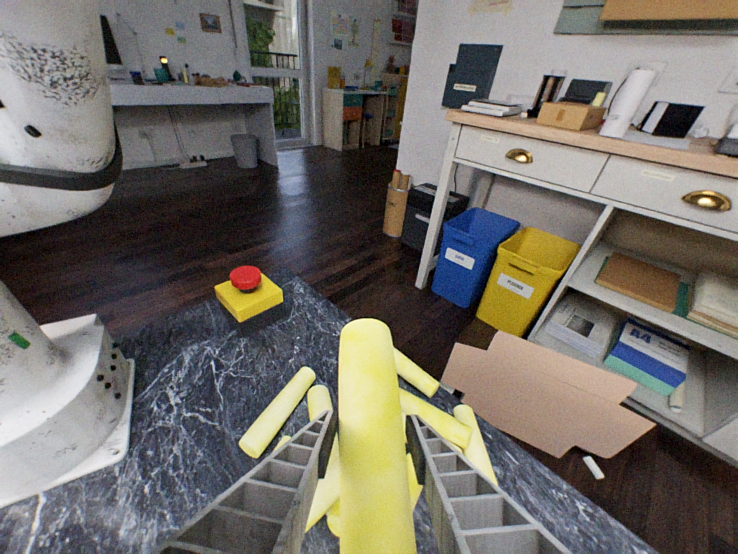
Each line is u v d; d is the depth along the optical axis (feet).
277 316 1.432
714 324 3.161
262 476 0.246
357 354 0.394
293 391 1.074
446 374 3.454
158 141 9.875
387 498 0.282
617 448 2.854
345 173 11.031
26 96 0.438
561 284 3.789
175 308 4.705
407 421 0.361
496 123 3.520
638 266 4.019
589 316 4.504
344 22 12.410
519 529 0.186
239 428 1.026
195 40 9.343
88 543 0.765
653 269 3.983
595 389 2.633
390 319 4.872
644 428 2.609
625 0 3.409
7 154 0.569
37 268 5.246
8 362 0.720
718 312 3.121
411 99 6.268
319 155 12.807
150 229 6.640
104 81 0.471
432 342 4.531
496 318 4.787
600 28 3.923
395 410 0.352
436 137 6.199
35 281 4.970
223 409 1.076
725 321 3.093
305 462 0.278
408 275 5.939
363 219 7.907
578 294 5.317
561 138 3.139
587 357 4.135
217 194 8.526
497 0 4.632
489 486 0.234
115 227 6.594
